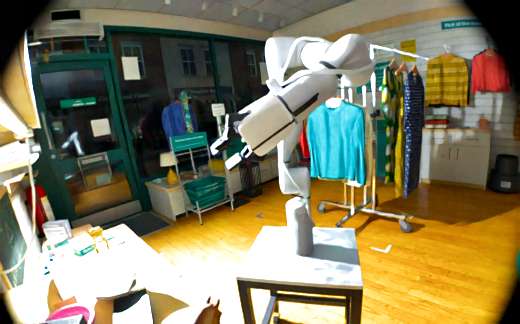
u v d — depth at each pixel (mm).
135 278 571
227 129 476
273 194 3497
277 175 4182
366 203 2398
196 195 2992
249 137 490
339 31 3716
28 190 1735
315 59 547
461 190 2744
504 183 2416
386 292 1429
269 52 705
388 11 3137
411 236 1981
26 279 899
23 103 244
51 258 1062
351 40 437
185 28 3446
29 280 1000
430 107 3154
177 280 563
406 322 1190
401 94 1900
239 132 480
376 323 1224
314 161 2031
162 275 588
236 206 3191
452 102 2770
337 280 750
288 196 3338
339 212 2640
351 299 735
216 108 3020
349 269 793
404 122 1631
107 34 2761
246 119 467
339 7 3610
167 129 3242
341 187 3430
